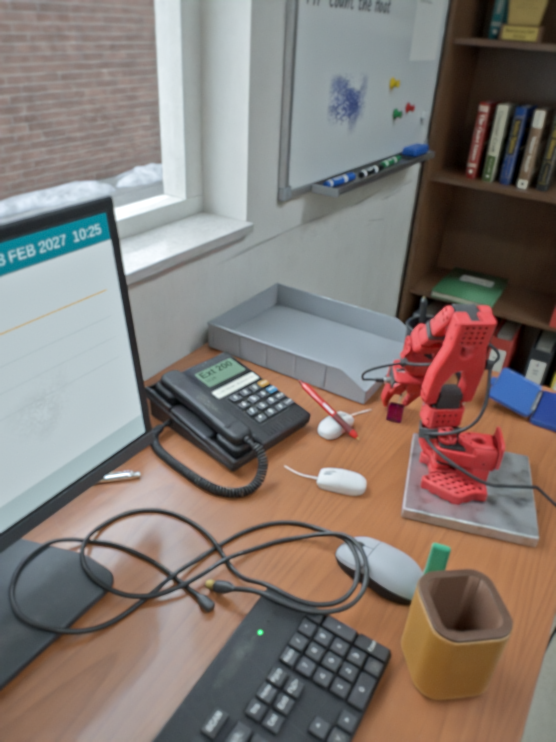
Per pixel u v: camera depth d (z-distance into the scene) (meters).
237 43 1.018
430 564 0.586
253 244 1.223
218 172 1.158
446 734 0.534
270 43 1.054
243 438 0.823
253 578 0.645
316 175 1.329
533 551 0.732
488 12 1.904
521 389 1.031
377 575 0.659
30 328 0.552
